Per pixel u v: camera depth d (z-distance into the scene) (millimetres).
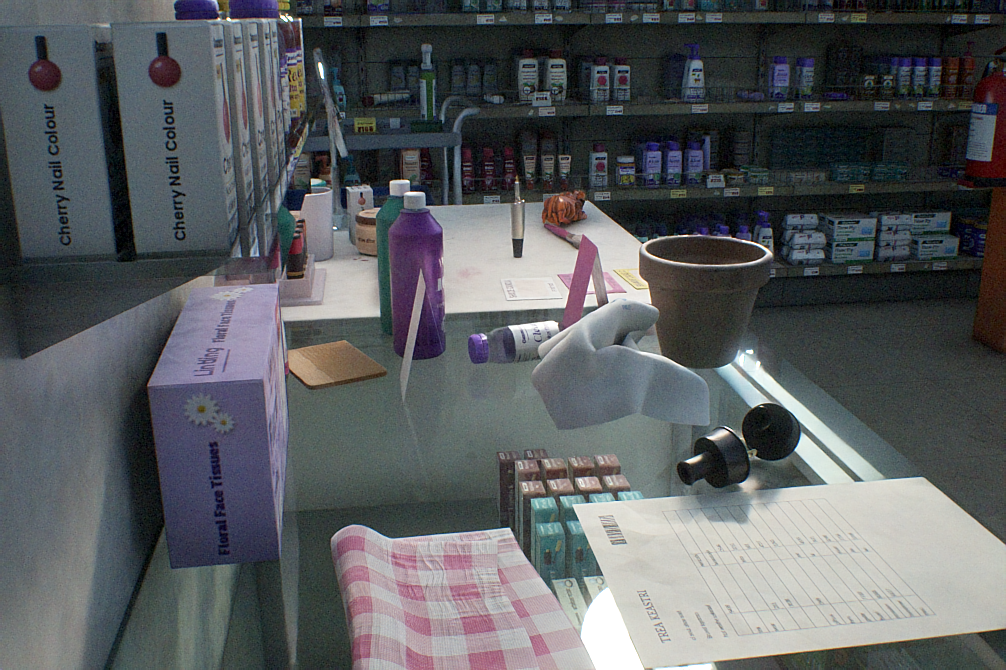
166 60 310
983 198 4725
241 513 554
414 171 3942
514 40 4220
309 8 3688
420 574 545
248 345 588
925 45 4462
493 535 587
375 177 4315
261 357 567
